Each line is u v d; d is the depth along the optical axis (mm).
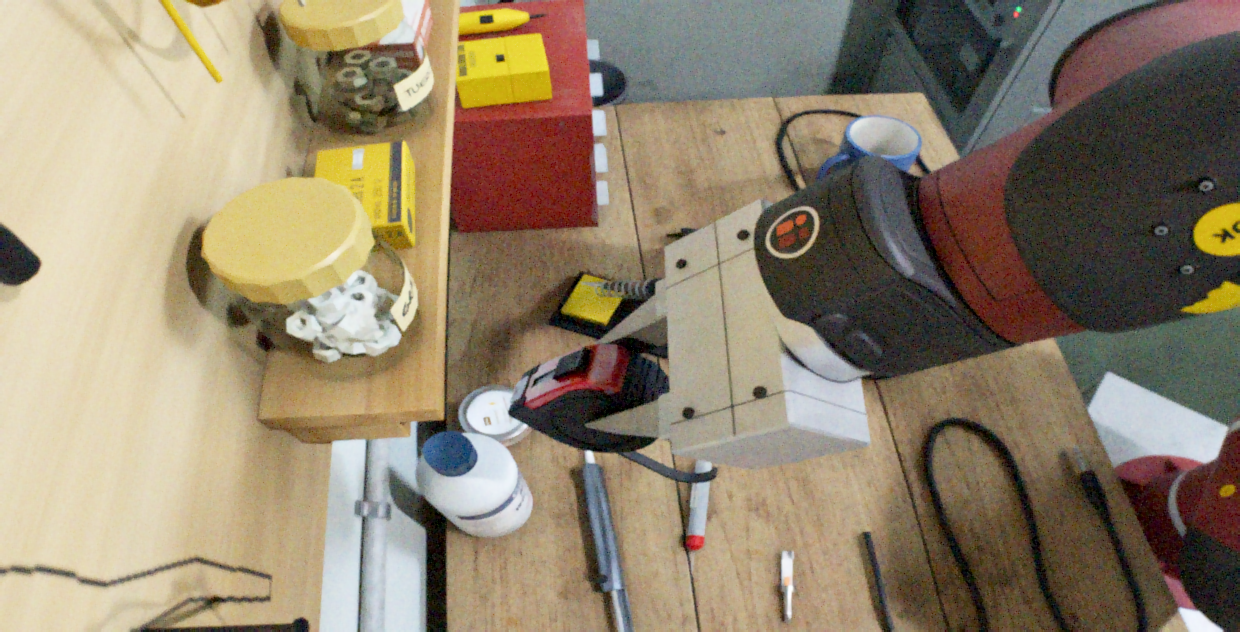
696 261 354
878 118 796
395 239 331
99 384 195
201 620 230
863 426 306
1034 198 211
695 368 328
